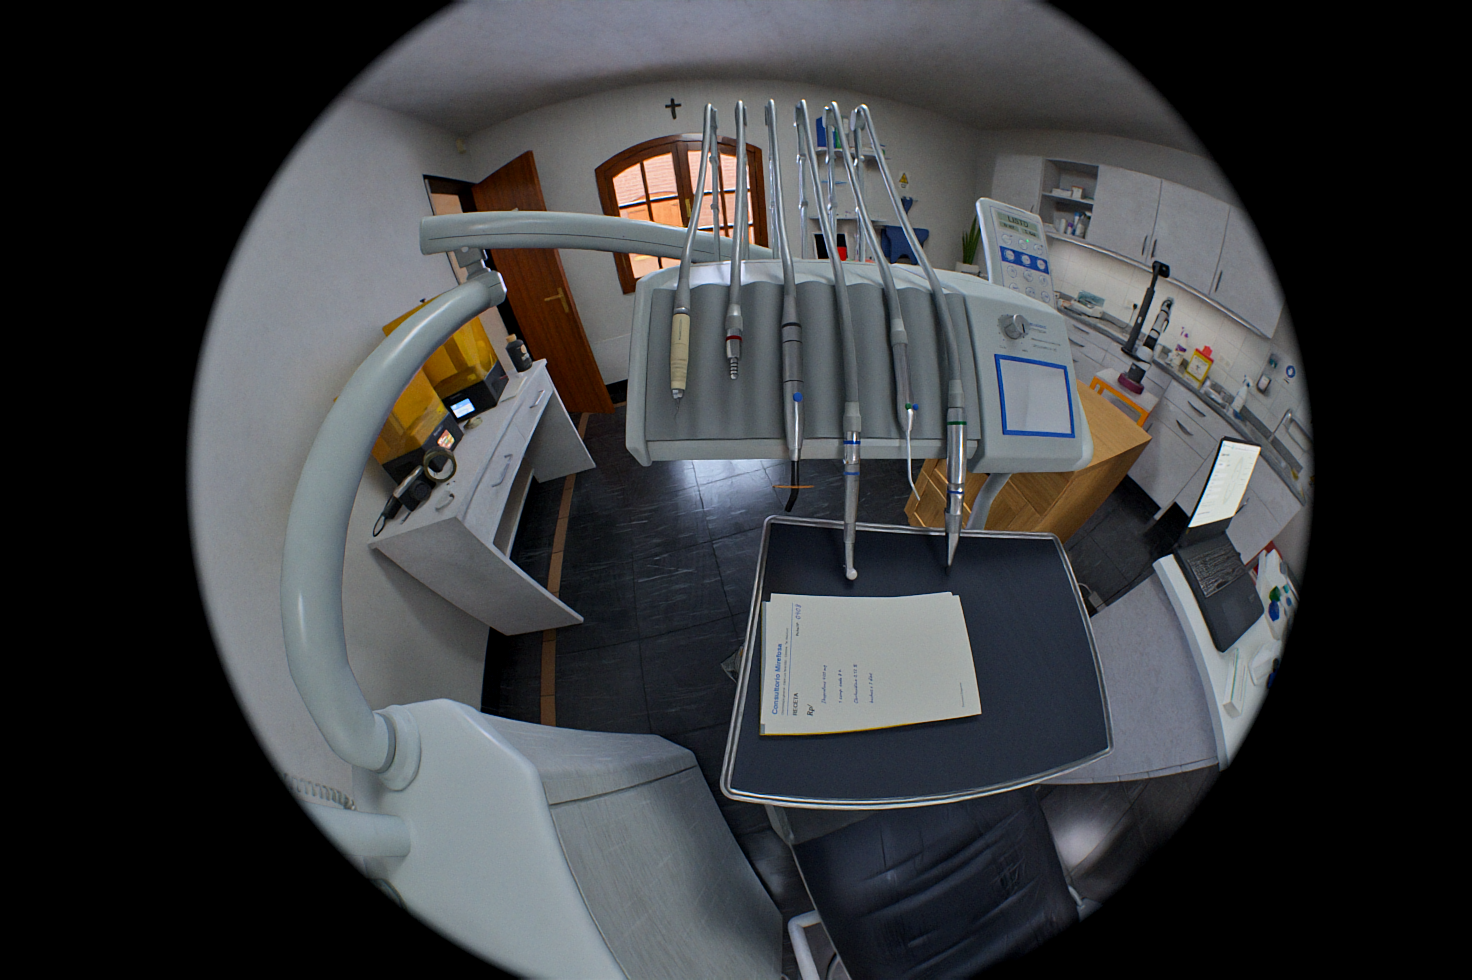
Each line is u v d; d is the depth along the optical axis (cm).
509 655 106.8
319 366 42.5
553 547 150.6
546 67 63.4
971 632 26.0
